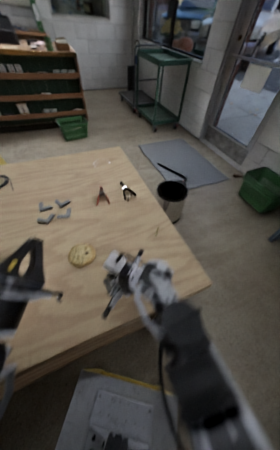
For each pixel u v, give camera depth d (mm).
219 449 218
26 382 796
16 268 301
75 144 2697
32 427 910
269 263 1527
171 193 1782
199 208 1921
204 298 1319
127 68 4011
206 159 2544
